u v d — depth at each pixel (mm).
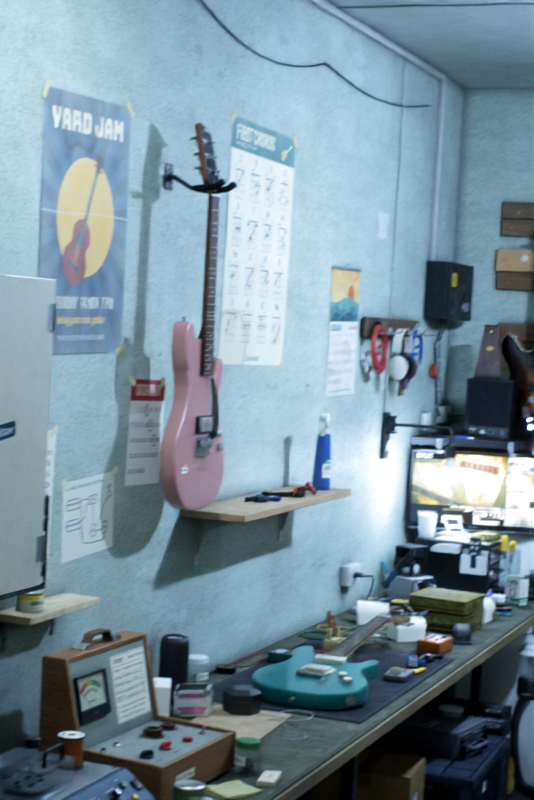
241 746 3580
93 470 3847
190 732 3592
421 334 6011
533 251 6634
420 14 5207
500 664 6444
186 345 3980
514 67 6135
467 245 6757
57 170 3579
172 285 4188
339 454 5554
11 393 2859
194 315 4332
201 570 4501
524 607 6009
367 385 5792
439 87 6384
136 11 3884
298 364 5110
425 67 6128
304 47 4958
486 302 6733
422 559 5796
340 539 5632
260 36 4622
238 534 4740
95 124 3729
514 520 6337
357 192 5532
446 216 6618
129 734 3545
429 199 6366
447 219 6635
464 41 5646
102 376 3856
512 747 6356
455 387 6793
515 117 6667
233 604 4743
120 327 3924
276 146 4793
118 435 3958
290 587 5190
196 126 4043
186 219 4239
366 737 4010
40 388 2954
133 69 3892
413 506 6331
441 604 5380
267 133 4718
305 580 5320
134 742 3482
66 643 3783
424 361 6467
